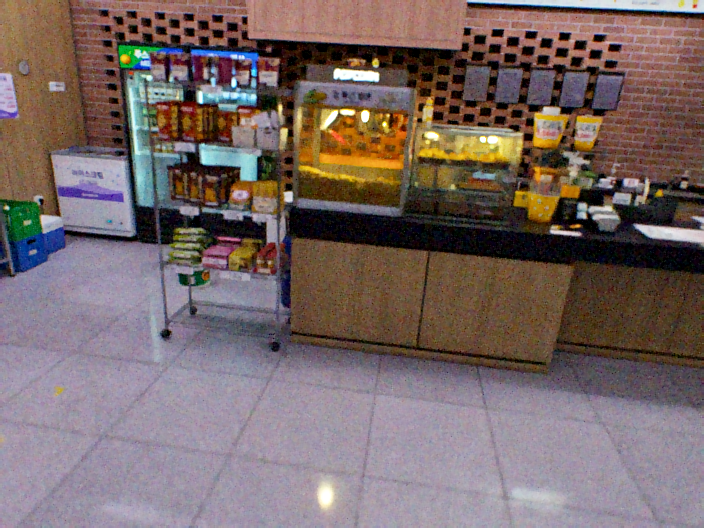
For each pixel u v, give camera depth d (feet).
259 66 7.959
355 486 6.462
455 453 7.188
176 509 5.935
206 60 8.040
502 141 9.786
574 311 9.998
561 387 9.064
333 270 9.288
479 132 9.287
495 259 8.768
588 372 9.643
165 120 8.429
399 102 8.159
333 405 8.104
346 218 8.818
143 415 7.558
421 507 6.200
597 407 8.528
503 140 9.748
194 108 8.340
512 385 9.024
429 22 11.868
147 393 8.095
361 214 8.952
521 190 13.819
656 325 9.861
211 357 9.289
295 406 8.014
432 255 8.907
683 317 9.725
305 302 9.617
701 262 8.220
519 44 13.769
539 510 6.274
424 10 11.791
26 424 7.199
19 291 11.539
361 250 9.065
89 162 14.588
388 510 6.122
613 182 14.032
